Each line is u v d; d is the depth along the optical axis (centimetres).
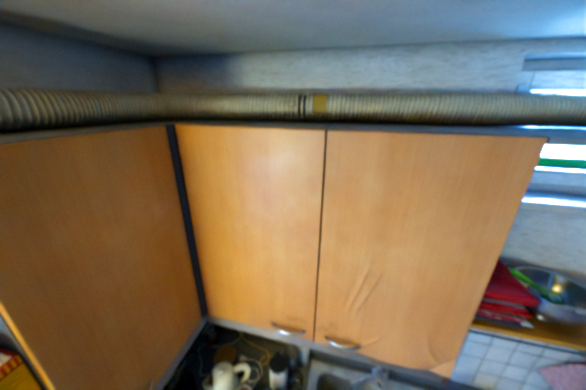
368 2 43.8
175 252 80.1
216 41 73.1
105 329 57.6
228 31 62.5
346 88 85.4
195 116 86.3
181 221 81.7
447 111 70.2
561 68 76.9
